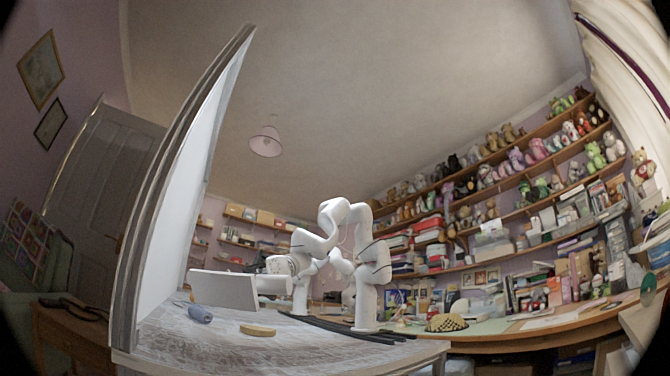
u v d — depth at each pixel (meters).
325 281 3.708
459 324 0.966
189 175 0.859
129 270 0.254
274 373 0.322
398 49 1.369
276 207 4.065
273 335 0.655
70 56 0.585
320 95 1.799
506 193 1.635
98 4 0.593
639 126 0.375
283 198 3.675
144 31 1.129
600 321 0.269
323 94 1.788
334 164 2.690
